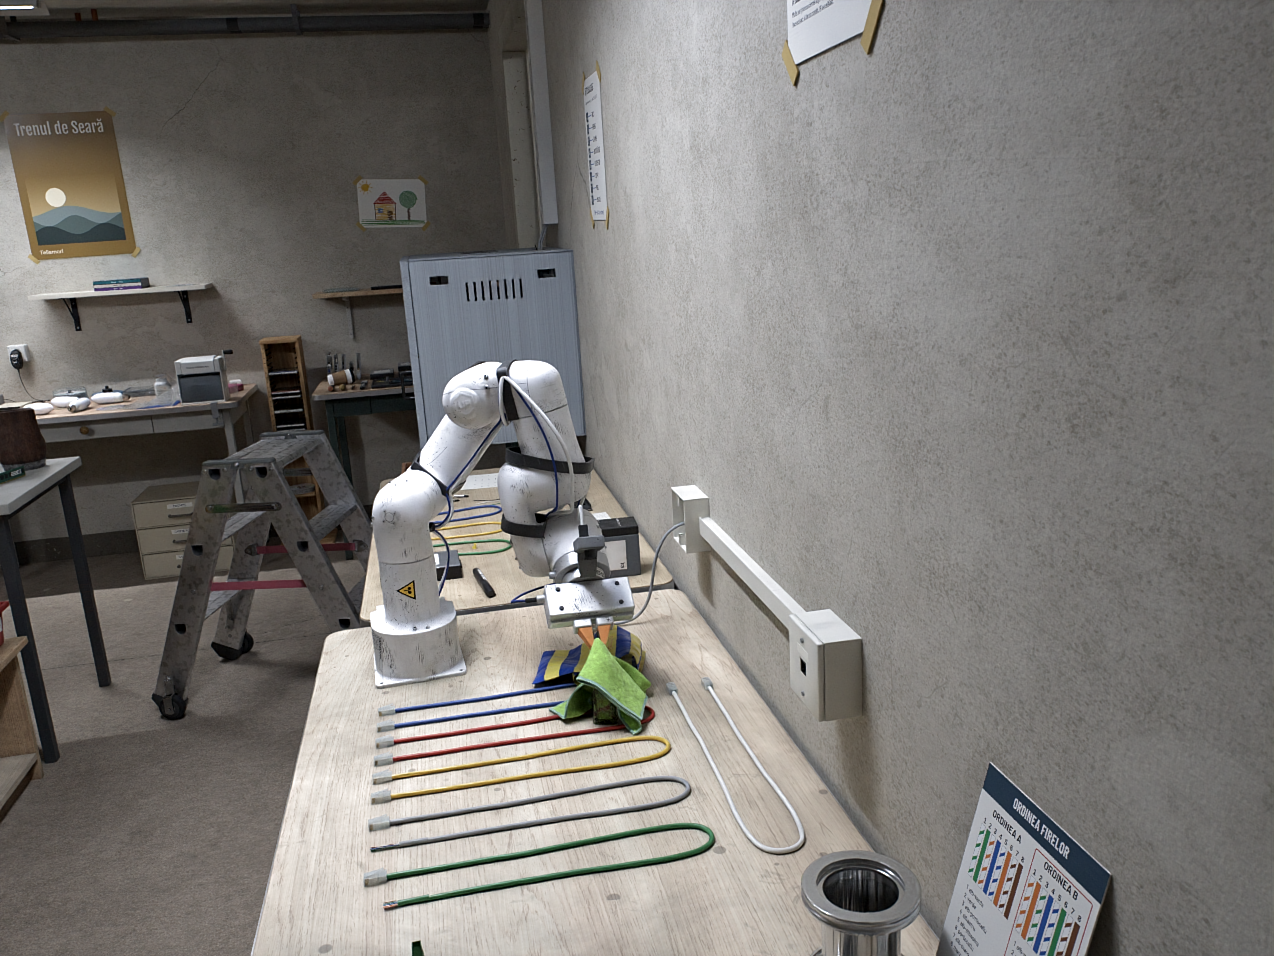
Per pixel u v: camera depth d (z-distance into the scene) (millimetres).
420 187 4702
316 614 3888
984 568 784
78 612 4057
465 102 4659
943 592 855
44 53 4277
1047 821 730
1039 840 736
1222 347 525
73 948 2102
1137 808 632
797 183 1082
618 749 1270
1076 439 653
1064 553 679
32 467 3065
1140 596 608
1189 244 540
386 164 4651
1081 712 680
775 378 1219
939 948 835
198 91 4427
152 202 4490
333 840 1113
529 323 2753
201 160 4492
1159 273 564
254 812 2564
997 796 790
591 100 2217
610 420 2431
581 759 1251
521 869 1044
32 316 4497
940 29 764
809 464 1137
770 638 1350
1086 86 608
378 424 4913
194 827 2513
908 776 964
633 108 1826
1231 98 502
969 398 779
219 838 2460
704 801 1146
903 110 834
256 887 2266
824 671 1041
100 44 4311
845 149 954
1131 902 648
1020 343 704
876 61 873
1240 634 533
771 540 1301
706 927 943
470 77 4639
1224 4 500
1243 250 504
